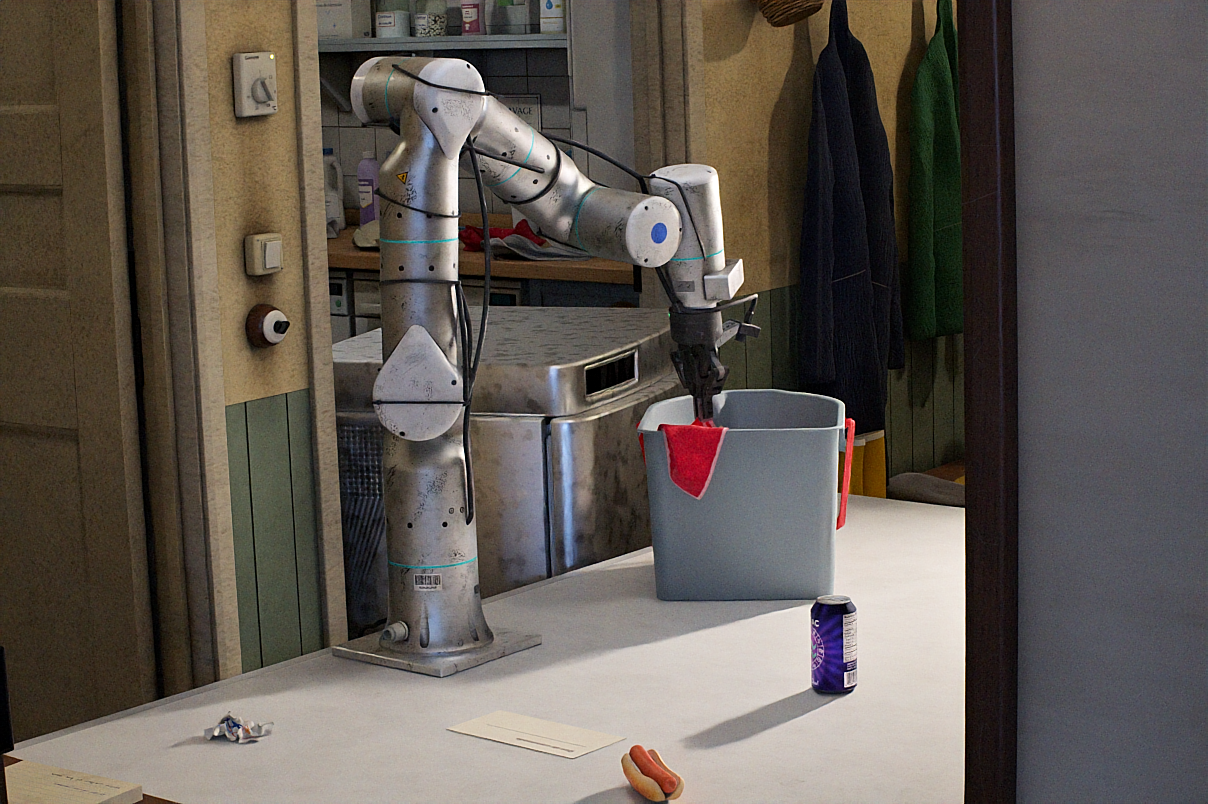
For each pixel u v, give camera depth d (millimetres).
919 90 5636
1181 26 1214
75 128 4038
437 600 3431
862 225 5351
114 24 3999
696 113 5028
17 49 4102
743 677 3315
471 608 3460
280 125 4138
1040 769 1332
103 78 3989
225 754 3052
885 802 2790
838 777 2885
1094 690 1304
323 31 7421
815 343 5323
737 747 3015
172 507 4090
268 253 4089
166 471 4085
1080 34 1250
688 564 3712
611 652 3463
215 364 4046
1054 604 1312
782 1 5068
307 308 4216
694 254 3562
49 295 4139
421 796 2874
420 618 3436
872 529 4154
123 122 4210
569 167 3517
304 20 4139
